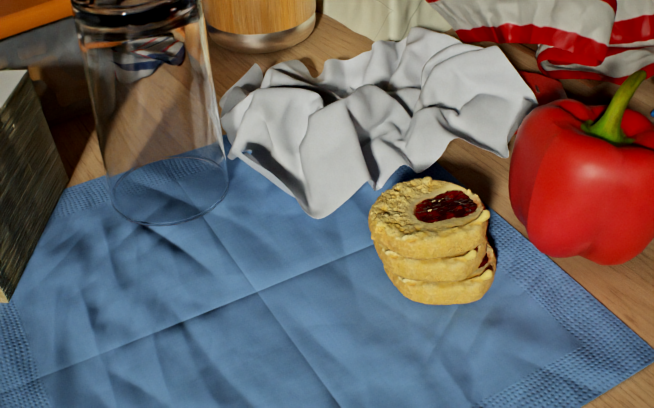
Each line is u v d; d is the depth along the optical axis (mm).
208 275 402
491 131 466
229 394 342
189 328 373
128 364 357
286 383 346
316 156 431
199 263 409
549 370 344
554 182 362
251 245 418
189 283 397
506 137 450
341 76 535
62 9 467
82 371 354
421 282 375
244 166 474
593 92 528
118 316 381
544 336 360
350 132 426
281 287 393
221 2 565
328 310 380
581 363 346
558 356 350
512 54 573
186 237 425
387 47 536
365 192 450
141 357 360
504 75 473
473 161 471
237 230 428
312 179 432
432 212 371
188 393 343
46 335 372
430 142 441
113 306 386
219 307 384
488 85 481
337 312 378
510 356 352
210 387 345
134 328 374
